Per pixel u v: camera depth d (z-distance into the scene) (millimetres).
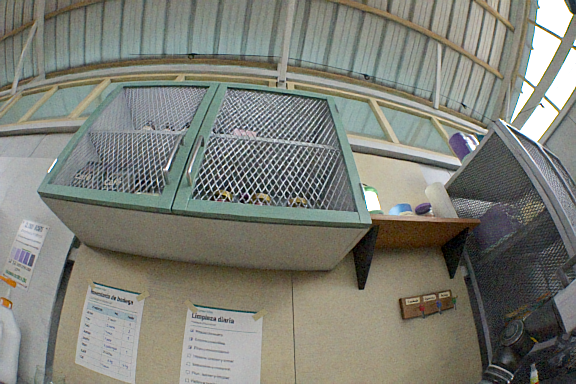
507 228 633
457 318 654
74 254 575
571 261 167
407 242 776
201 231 496
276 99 829
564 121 1130
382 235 714
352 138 1223
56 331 428
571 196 520
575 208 487
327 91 1582
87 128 540
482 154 785
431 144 1481
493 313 665
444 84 2022
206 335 536
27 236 525
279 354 539
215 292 620
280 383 487
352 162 609
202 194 811
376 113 1515
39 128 900
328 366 532
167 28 1595
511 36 1577
